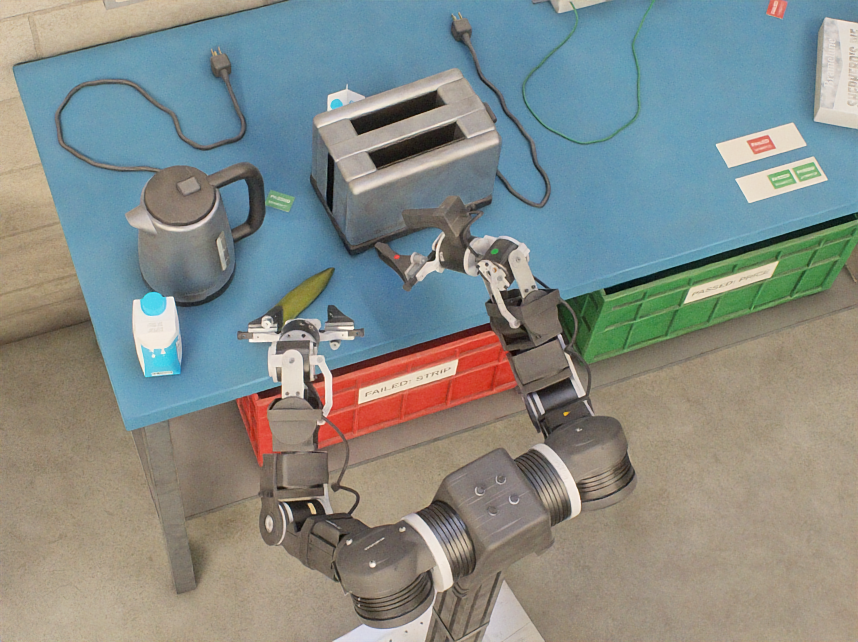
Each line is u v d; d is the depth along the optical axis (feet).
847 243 10.131
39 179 9.243
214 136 8.109
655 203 8.097
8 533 10.004
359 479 10.377
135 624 9.759
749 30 8.756
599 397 10.828
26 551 9.951
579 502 6.146
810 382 11.014
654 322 10.116
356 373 9.086
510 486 5.996
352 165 7.341
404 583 5.852
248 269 7.710
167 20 8.448
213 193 7.123
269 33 8.489
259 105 8.234
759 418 10.836
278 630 9.807
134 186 7.913
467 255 6.926
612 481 6.192
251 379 7.399
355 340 7.549
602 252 7.917
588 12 8.736
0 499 10.118
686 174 8.208
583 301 9.903
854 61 8.522
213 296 7.566
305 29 8.522
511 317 6.814
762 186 8.200
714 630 10.019
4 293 10.153
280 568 10.018
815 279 10.515
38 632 9.688
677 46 8.656
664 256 7.932
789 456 10.701
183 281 7.363
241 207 7.895
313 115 8.226
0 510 10.079
